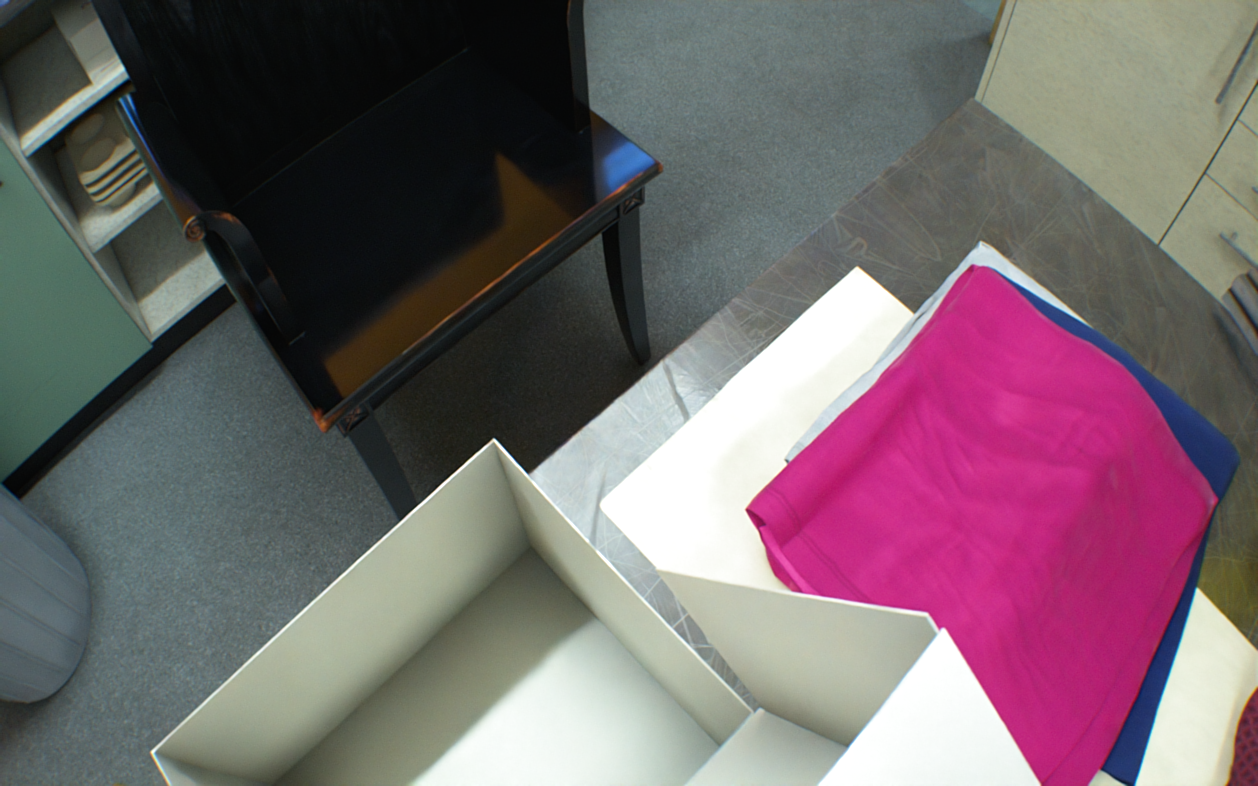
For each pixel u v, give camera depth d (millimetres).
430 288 1053
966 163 617
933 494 452
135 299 1559
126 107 887
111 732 1236
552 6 1019
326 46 1099
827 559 437
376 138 1196
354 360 1003
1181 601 428
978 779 141
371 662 405
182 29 912
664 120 1915
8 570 1075
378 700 429
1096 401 449
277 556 1409
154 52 901
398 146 1185
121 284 1472
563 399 1555
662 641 347
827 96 1957
